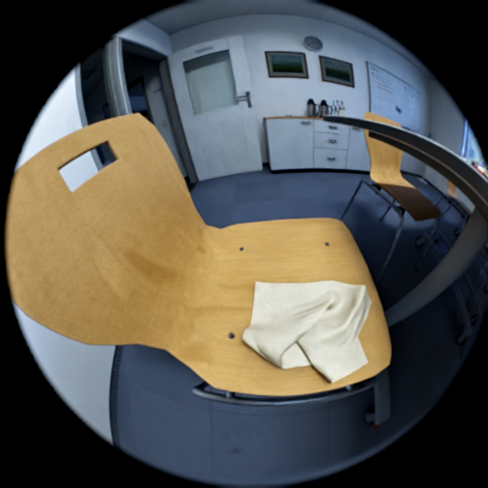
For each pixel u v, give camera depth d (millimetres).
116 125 134
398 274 629
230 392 164
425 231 783
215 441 208
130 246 169
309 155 1559
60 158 54
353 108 1273
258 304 259
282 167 1698
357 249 322
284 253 336
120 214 159
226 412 335
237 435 242
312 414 283
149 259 198
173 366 491
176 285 239
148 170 216
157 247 219
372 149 547
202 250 331
